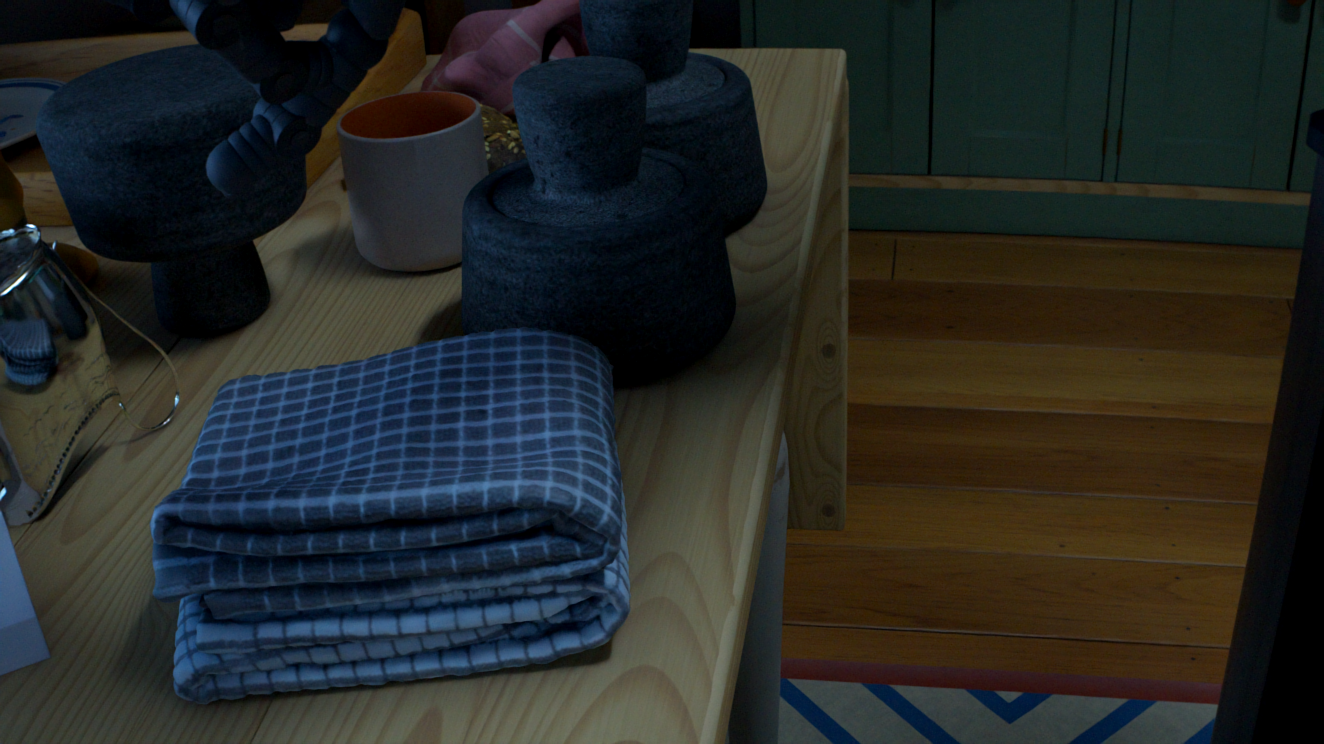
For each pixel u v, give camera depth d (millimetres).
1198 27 2390
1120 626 1836
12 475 695
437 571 571
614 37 838
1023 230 2661
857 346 2390
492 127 968
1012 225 2658
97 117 740
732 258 867
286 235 938
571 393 623
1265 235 2585
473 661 597
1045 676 1769
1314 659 1172
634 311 737
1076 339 2374
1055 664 1791
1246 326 2385
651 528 669
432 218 854
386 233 860
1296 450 1122
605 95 705
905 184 2644
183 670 589
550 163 729
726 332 788
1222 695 1316
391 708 590
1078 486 2065
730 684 609
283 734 583
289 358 812
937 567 1945
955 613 1873
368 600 577
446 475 572
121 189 748
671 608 625
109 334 854
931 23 2462
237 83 758
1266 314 2413
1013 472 2099
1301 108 2434
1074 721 1707
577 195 739
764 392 750
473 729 578
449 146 834
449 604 587
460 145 839
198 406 780
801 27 2507
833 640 1849
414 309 845
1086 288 2504
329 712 591
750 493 684
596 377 644
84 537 696
